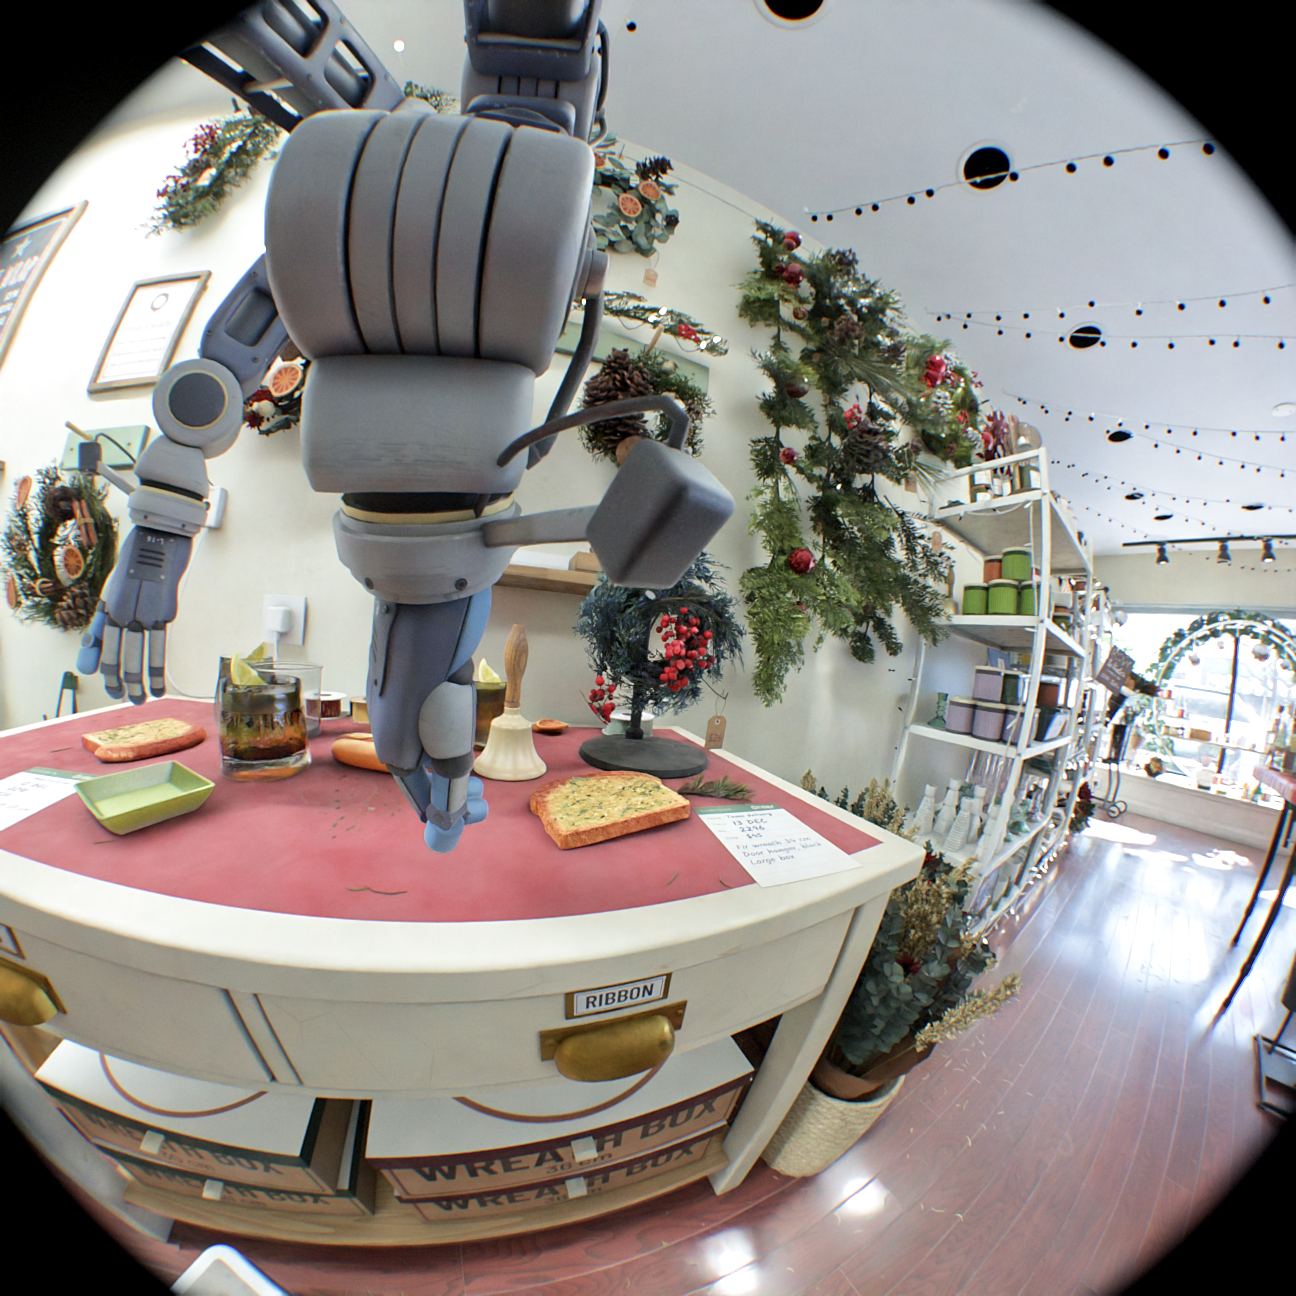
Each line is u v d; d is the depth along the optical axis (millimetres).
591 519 74
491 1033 158
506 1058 162
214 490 379
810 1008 283
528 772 375
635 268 619
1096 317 593
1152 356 566
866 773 1041
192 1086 122
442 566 96
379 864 186
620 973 161
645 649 535
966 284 762
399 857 199
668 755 477
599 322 89
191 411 136
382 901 156
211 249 257
